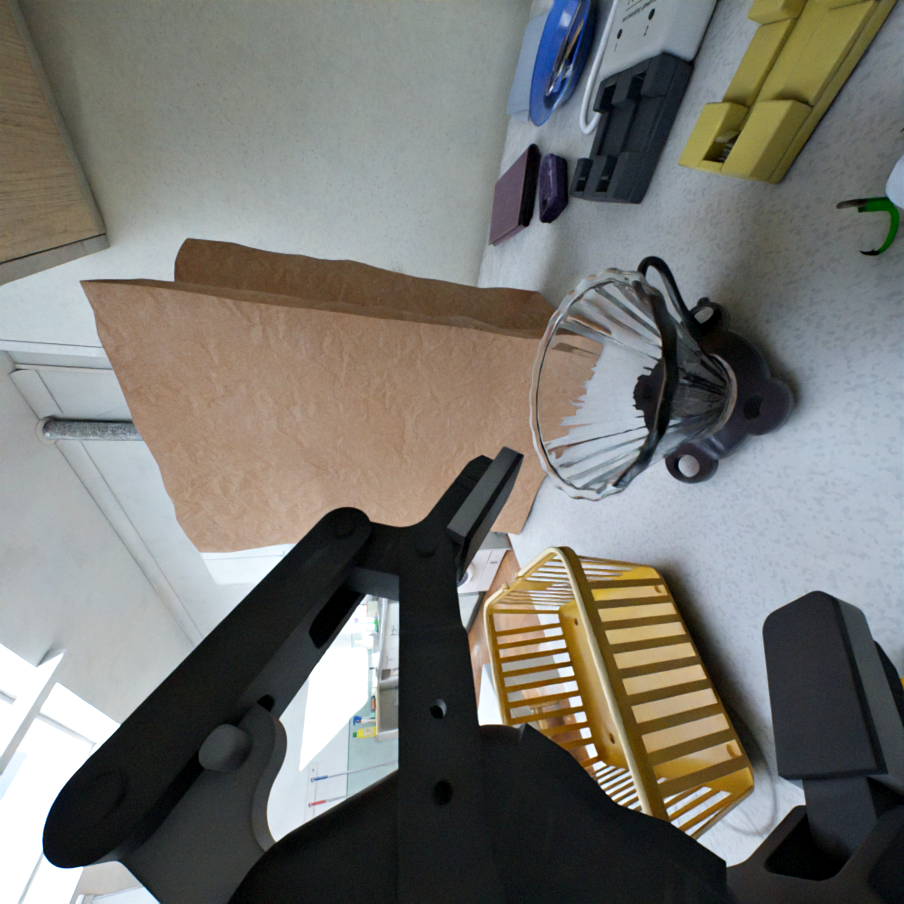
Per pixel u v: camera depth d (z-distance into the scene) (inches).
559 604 13.83
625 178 9.41
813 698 2.90
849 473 5.60
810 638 3.17
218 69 16.61
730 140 6.67
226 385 9.77
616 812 2.02
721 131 6.95
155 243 20.27
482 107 19.20
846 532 5.63
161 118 17.25
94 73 16.00
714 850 7.64
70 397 73.37
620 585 7.99
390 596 3.34
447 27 17.12
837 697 2.72
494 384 11.76
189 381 9.51
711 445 7.40
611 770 9.77
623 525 10.48
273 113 17.86
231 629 2.40
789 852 2.47
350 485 12.88
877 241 5.34
